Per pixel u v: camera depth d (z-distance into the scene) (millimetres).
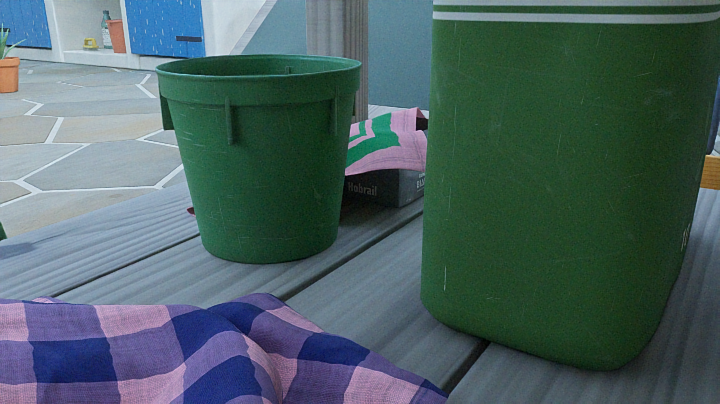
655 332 303
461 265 279
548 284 259
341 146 381
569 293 255
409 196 486
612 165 233
